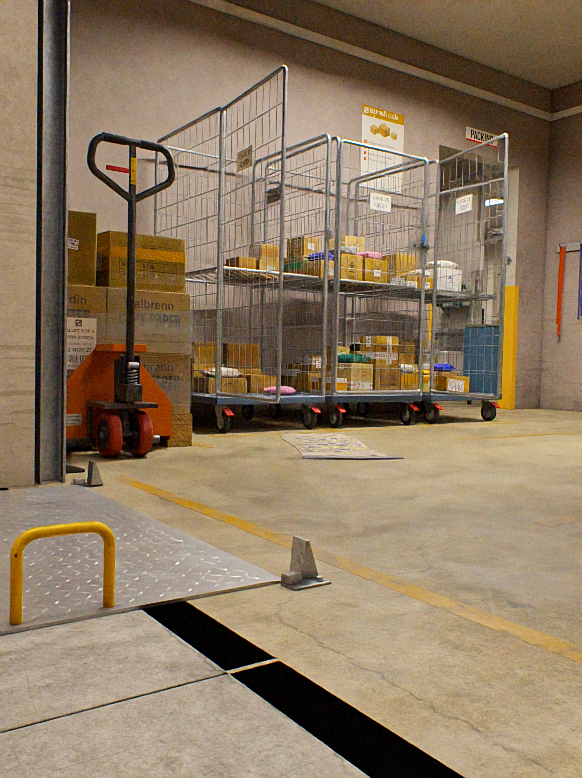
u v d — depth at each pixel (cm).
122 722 79.0
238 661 95.6
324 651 99.6
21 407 217.1
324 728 78.7
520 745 76.1
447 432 419.4
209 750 73.8
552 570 141.5
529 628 109.9
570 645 103.6
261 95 486.3
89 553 143.6
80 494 204.2
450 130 589.1
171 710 82.0
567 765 72.5
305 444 337.6
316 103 512.2
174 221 454.9
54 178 225.4
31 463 219.6
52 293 226.8
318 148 515.1
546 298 666.4
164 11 444.2
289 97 499.1
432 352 464.1
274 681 89.9
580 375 638.4
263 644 101.5
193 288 464.7
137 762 71.3
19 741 74.7
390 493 220.5
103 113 425.8
